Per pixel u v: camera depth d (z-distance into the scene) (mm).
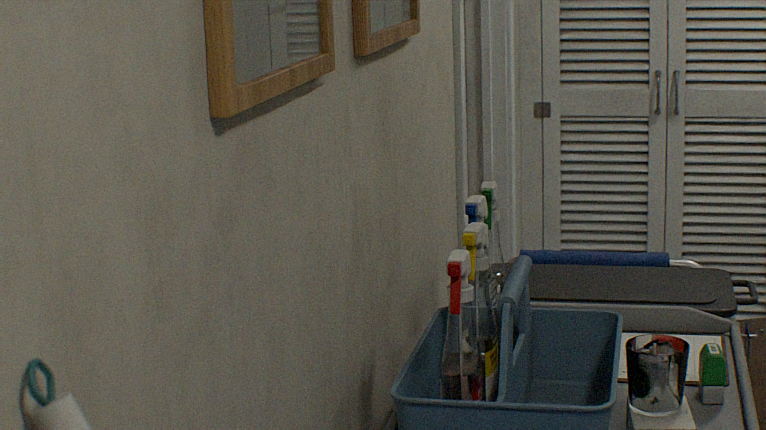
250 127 1273
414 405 1434
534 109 3847
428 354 1664
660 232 3851
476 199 1790
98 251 924
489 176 3543
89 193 907
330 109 1588
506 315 1459
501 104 3497
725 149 3746
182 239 1093
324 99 1558
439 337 1746
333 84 1600
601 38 3753
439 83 2390
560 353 1754
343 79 1651
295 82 1356
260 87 1235
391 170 1965
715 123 3744
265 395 1338
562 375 1758
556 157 3873
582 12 3756
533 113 3853
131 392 987
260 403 1321
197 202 1128
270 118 1340
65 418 799
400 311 2056
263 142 1317
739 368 1748
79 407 816
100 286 928
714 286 2090
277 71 1306
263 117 1315
